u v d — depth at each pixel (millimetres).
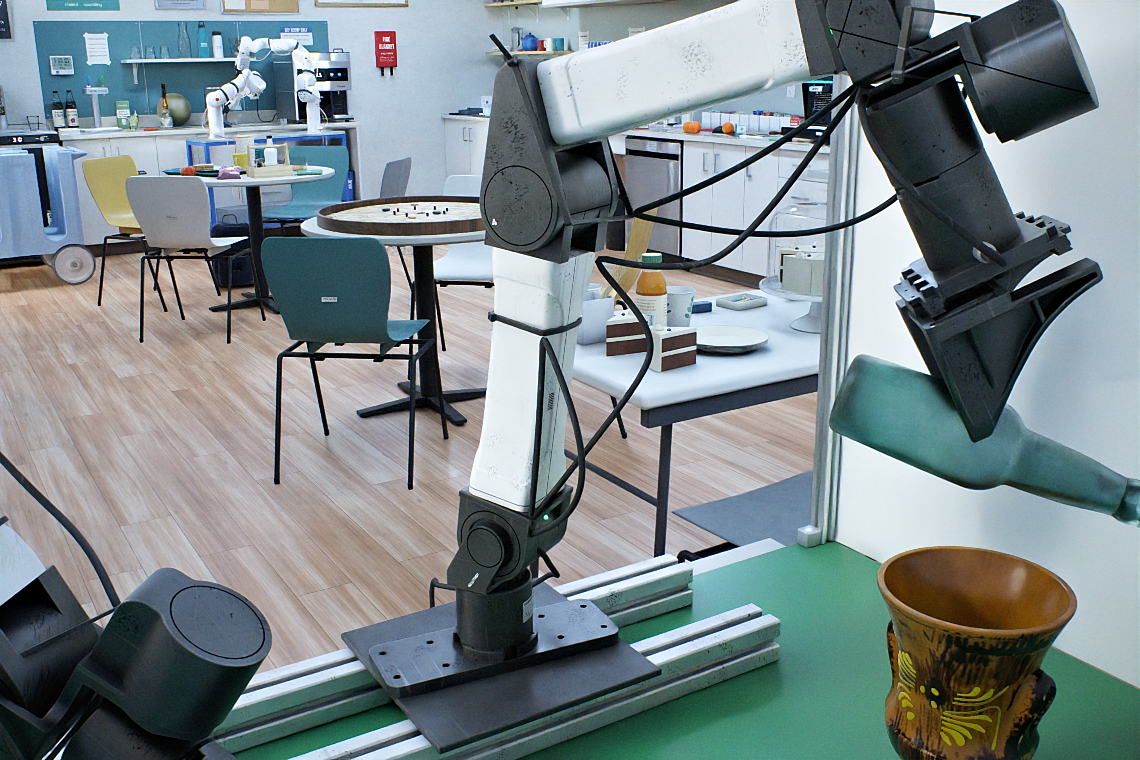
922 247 664
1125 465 909
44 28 7832
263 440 4029
